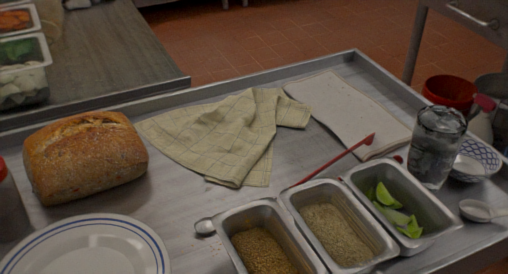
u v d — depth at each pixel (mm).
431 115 779
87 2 1424
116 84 1109
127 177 838
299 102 1046
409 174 793
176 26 3318
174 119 1016
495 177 885
